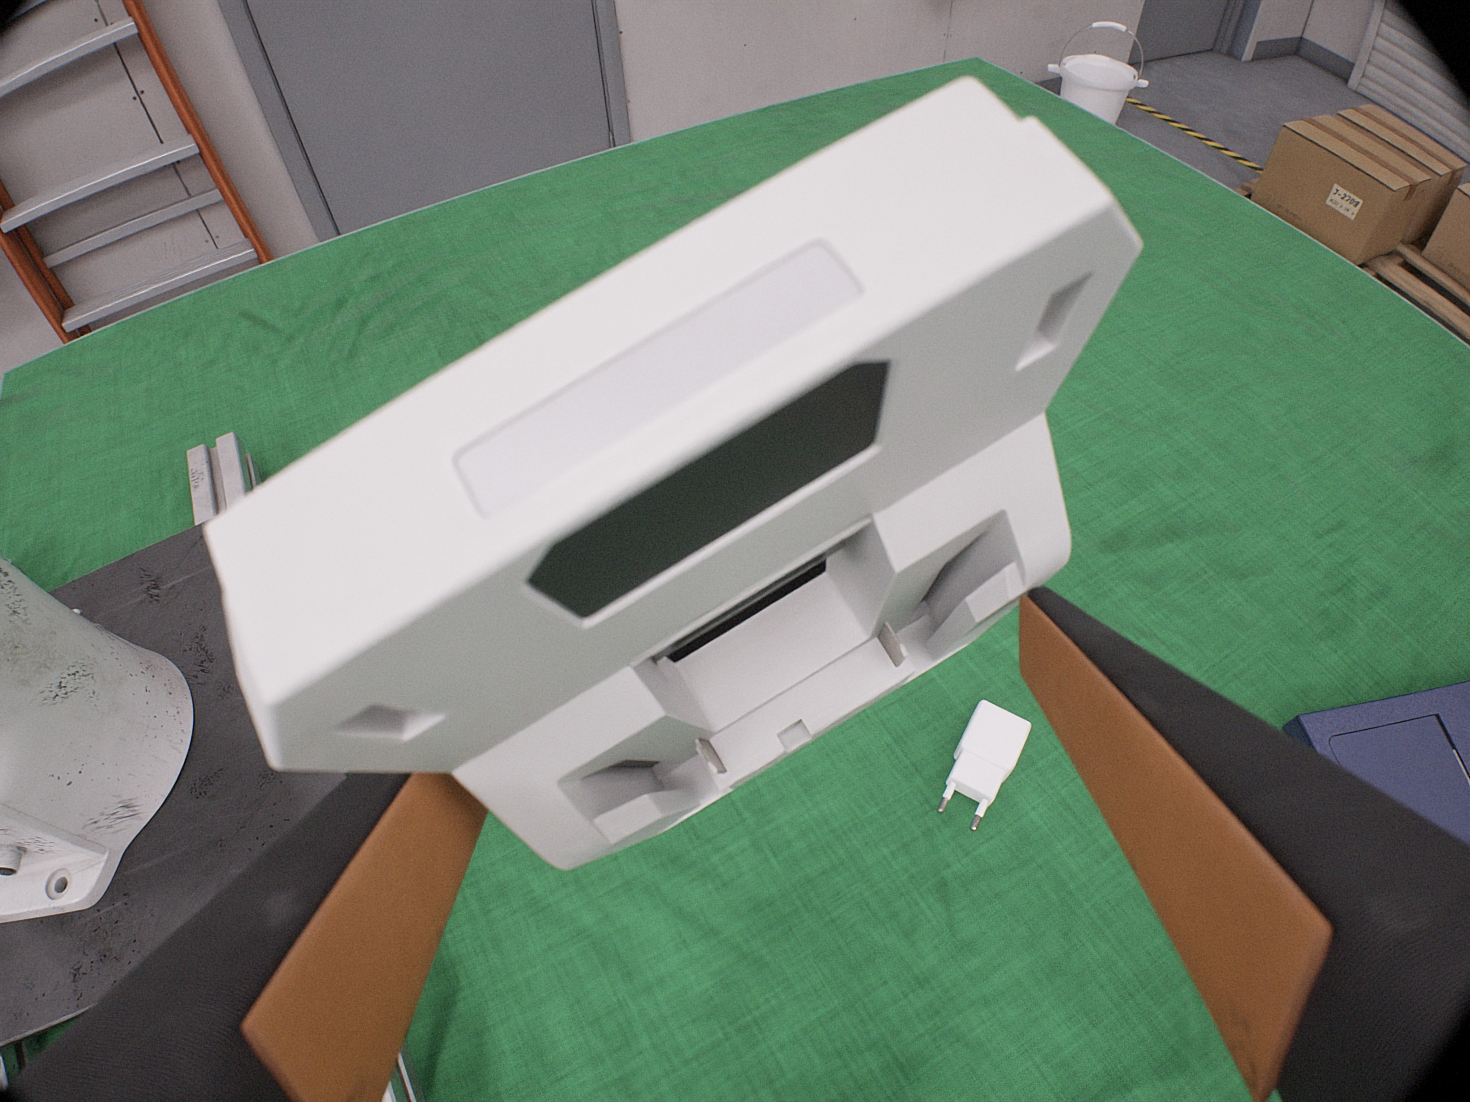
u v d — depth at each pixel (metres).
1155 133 2.762
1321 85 3.137
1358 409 0.589
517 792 0.089
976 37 2.556
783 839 0.412
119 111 1.582
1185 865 0.065
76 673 0.344
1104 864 0.394
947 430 0.073
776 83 2.360
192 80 1.621
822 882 0.397
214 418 0.642
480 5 1.819
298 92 1.763
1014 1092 0.333
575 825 0.094
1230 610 0.482
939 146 0.050
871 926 0.383
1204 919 0.062
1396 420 0.580
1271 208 2.171
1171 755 0.067
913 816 0.416
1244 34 3.179
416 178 2.064
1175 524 0.526
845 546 0.110
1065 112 0.923
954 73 1.002
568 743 0.088
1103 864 0.394
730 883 0.399
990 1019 0.353
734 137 0.899
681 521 0.058
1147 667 0.080
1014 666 0.467
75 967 0.335
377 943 0.071
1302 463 0.555
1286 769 0.060
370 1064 0.066
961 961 0.370
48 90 1.460
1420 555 0.499
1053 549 0.098
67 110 1.515
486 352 0.050
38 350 1.851
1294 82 3.136
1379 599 0.480
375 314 0.718
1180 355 0.633
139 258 1.839
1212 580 0.497
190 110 1.565
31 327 1.802
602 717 0.088
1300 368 0.620
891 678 0.140
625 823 0.101
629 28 2.033
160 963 0.058
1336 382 0.609
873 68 2.473
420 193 2.100
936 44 2.508
